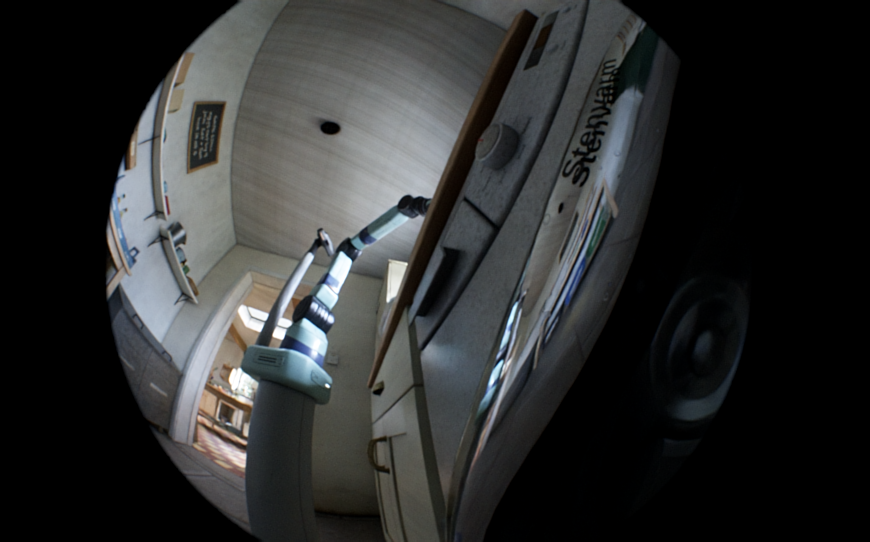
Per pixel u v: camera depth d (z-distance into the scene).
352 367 1.254
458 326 0.183
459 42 0.828
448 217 0.291
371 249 2.015
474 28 0.703
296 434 0.214
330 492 0.388
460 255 0.206
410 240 2.025
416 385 0.254
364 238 0.739
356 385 1.145
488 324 0.141
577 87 0.066
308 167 1.369
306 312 0.478
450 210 0.284
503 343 0.064
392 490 0.199
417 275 0.351
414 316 0.235
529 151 0.121
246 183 1.235
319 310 0.522
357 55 0.814
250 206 1.394
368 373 1.268
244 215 1.424
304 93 0.922
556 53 0.068
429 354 0.233
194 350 0.504
